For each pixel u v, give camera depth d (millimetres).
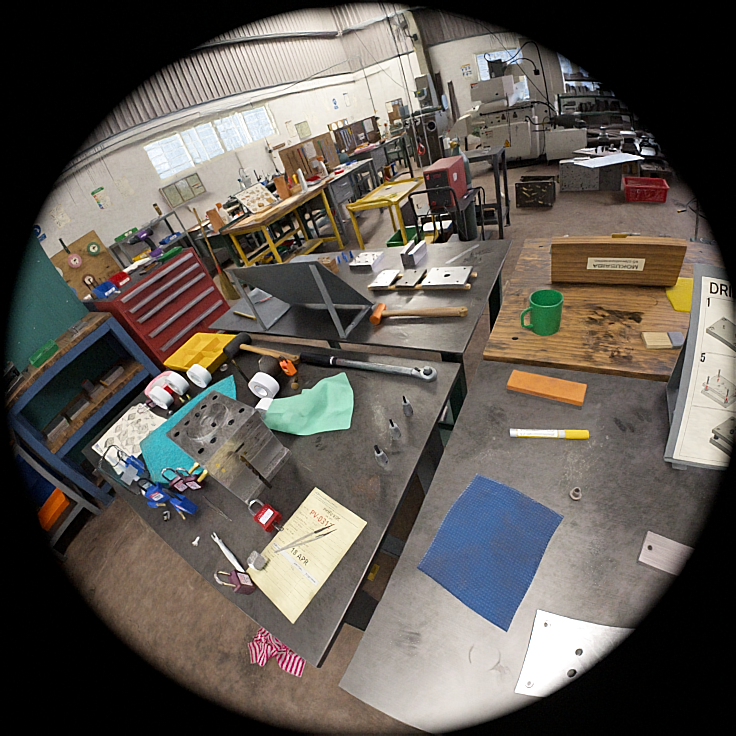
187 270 2211
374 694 375
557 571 426
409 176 6492
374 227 4493
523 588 424
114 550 1651
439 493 573
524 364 763
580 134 4089
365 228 4579
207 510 714
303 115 6591
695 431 444
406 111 6577
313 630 476
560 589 408
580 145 4194
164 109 4331
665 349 640
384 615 452
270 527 628
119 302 1888
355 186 5441
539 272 1001
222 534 656
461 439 642
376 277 1315
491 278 1055
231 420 662
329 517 620
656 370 611
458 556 485
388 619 446
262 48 5468
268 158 6062
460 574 465
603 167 3199
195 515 713
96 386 1977
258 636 1157
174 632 1231
